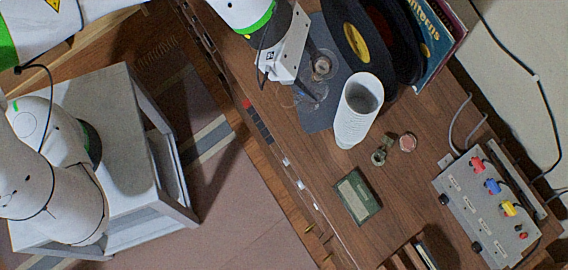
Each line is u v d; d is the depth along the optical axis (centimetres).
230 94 199.8
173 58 216.9
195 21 172.4
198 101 213.3
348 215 134.9
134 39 219.1
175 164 194.2
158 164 188.6
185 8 173.9
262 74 142.5
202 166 207.9
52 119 114.3
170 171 192.3
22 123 112.0
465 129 139.5
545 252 144.9
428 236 133.8
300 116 139.7
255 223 203.4
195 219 191.9
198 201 205.1
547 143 132.4
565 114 120.0
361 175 136.9
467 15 133.3
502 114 143.8
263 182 206.6
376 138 138.9
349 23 125.3
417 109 140.5
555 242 155.9
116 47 218.4
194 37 204.4
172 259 200.6
